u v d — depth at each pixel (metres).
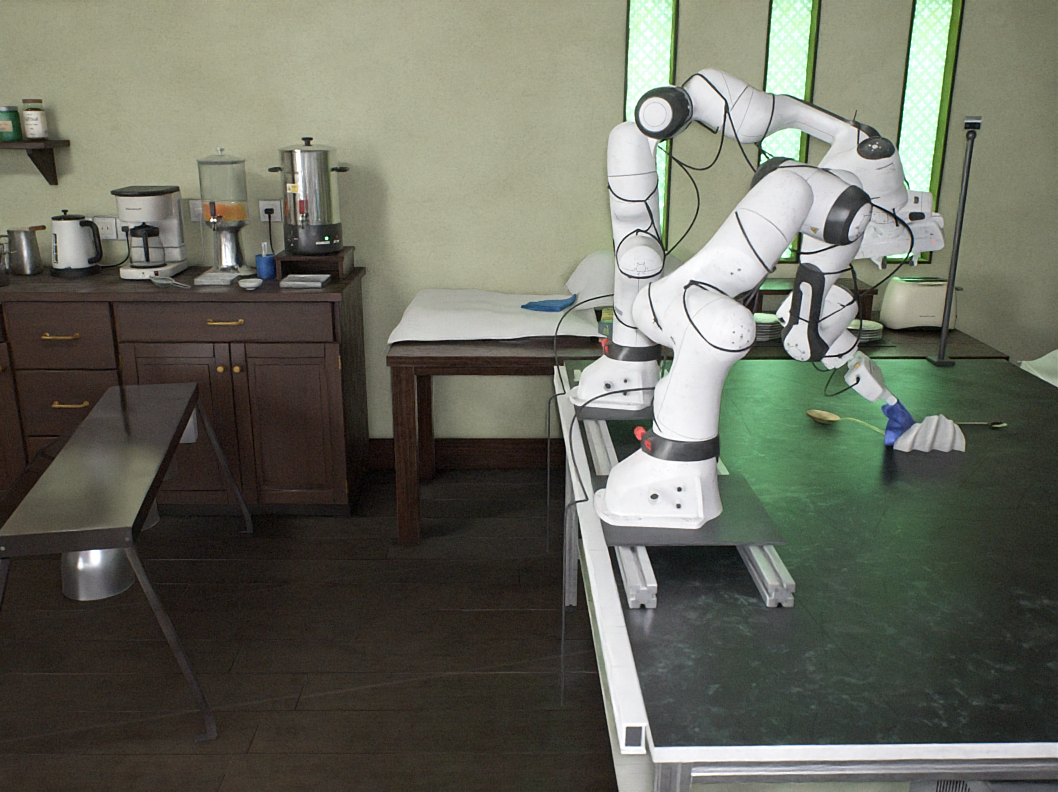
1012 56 3.681
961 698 1.230
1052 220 3.868
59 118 3.719
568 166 3.789
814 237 1.797
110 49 3.646
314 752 2.354
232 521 3.635
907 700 1.225
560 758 2.335
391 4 3.608
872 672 1.285
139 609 3.011
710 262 1.581
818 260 1.820
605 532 1.589
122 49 3.647
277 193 3.810
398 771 2.288
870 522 1.740
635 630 1.385
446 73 3.682
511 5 3.612
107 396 3.178
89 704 2.538
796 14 3.700
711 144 3.769
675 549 1.634
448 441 4.110
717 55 3.671
